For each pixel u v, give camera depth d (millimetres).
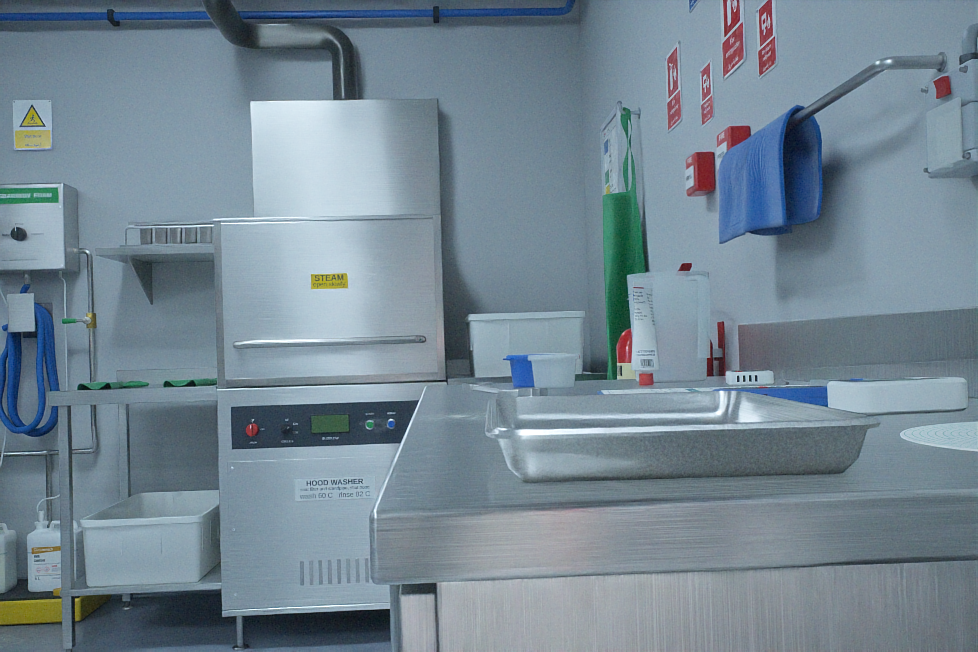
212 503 3752
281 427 3119
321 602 3138
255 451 3136
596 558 444
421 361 3169
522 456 503
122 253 3578
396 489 502
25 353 3889
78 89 3919
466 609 451
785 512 449
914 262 1249
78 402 3124
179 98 3939
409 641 453
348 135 3869
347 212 3863
